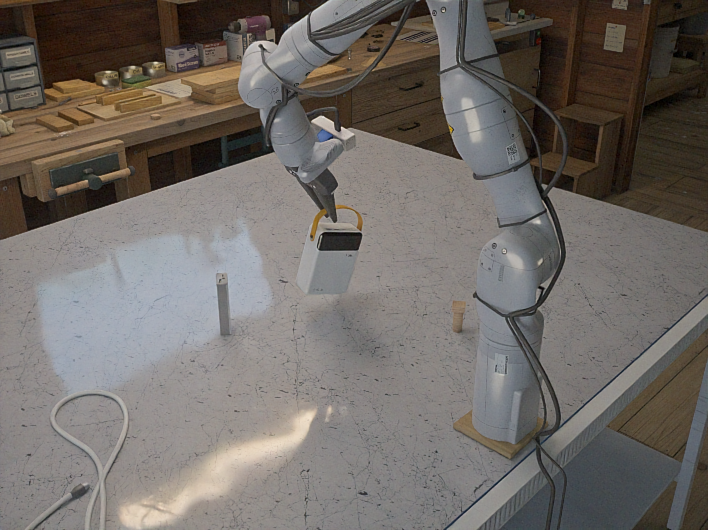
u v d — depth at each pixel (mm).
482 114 1058
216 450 1217
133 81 3003
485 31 1078
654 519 2294
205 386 1363
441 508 1111
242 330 1523
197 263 1769
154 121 2665
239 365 1419
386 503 1119
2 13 2875
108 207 2046
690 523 2280
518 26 4144
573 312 1586
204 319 1558
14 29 2924
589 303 1618
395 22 4227
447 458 1203
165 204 2064
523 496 1171
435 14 1104
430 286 1679
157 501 1121
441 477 1166
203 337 1500
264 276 1716
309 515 1098
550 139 4789
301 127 1285
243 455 1207
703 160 4987
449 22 1091
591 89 4497
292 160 1324
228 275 1720
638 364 1430
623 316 1573
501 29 4071
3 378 1381
